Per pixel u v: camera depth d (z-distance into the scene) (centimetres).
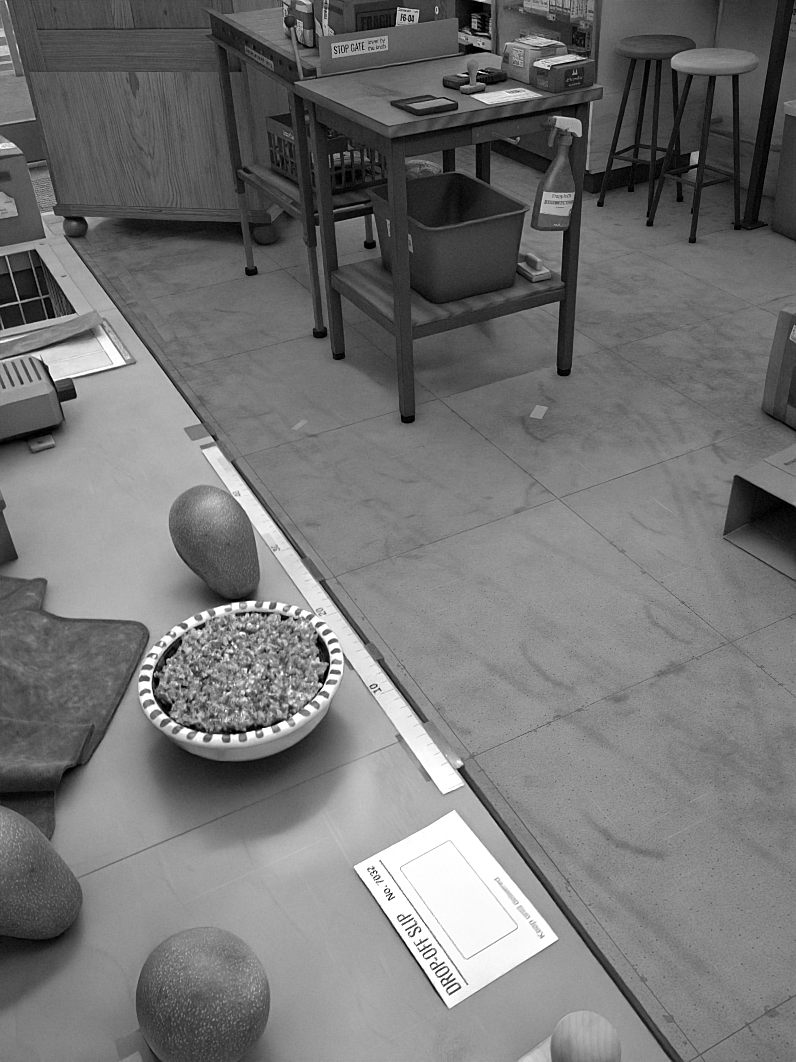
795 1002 139.3
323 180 277.2
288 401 289.1
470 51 486.8
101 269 382.0
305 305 345.1
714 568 218.0
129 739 69.4
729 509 221.8
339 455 263.4
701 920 150.0
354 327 328.5
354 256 381.1
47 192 464.7
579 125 242.7
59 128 385.3
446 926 56.5
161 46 358.0
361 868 60.0
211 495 79.6
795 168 362.1
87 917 58.2
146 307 349.7
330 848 61.4
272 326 332.1
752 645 197.8
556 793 170.5
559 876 157.3
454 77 251.1
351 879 59.5
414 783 65.2
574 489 245.4
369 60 273.6
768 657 194.9
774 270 351.4
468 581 218.2
